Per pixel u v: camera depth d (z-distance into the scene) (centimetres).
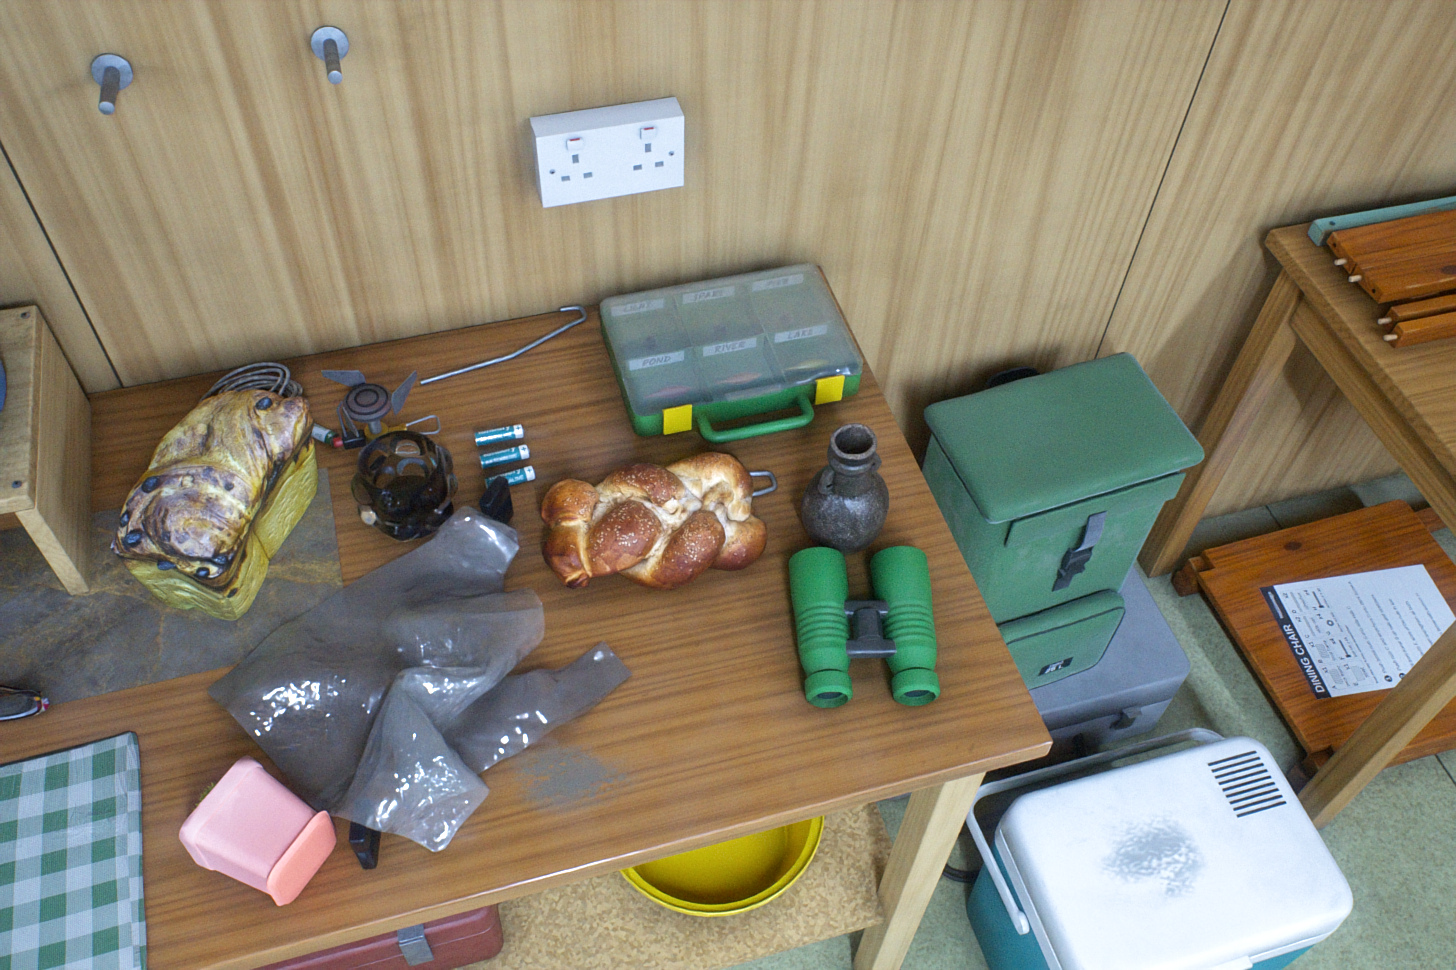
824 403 138.7
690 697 116.2
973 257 159.4
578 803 109.6
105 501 127.1
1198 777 163.6
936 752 113.8
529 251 138.2
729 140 134.4
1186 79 146.4
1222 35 142.8
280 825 100.3
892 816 194.7
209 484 111.5
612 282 145.2
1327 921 153.4
